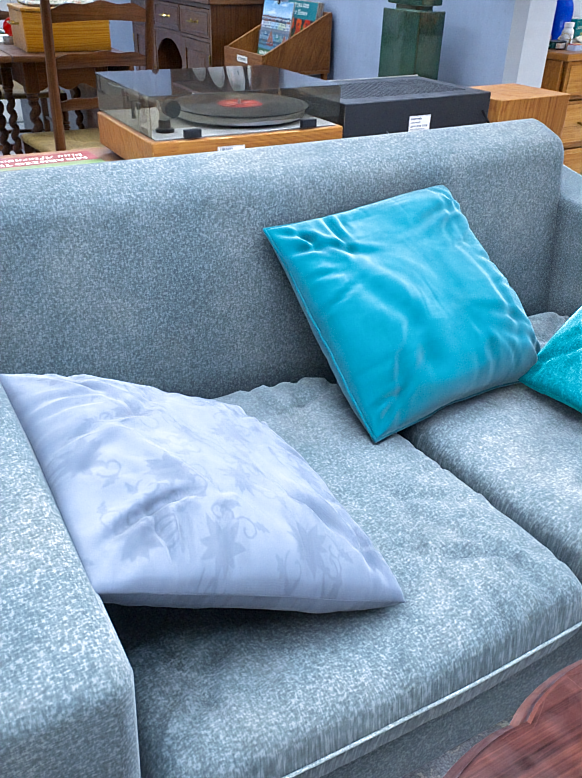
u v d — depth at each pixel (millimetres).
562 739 525
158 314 1219
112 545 655
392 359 1152
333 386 1315
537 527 1023
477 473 1119
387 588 841
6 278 1086
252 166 1249
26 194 1085
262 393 1281
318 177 1285
